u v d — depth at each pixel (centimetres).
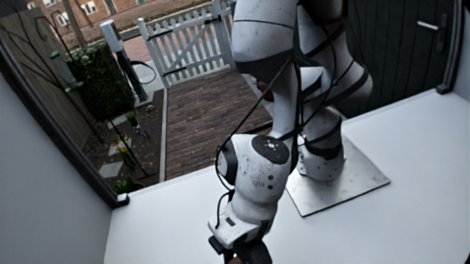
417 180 71.1
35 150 64.3
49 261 55.2
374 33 145.2
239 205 41.8
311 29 52.2
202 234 77.6
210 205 86.1
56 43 306.7
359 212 69.2
